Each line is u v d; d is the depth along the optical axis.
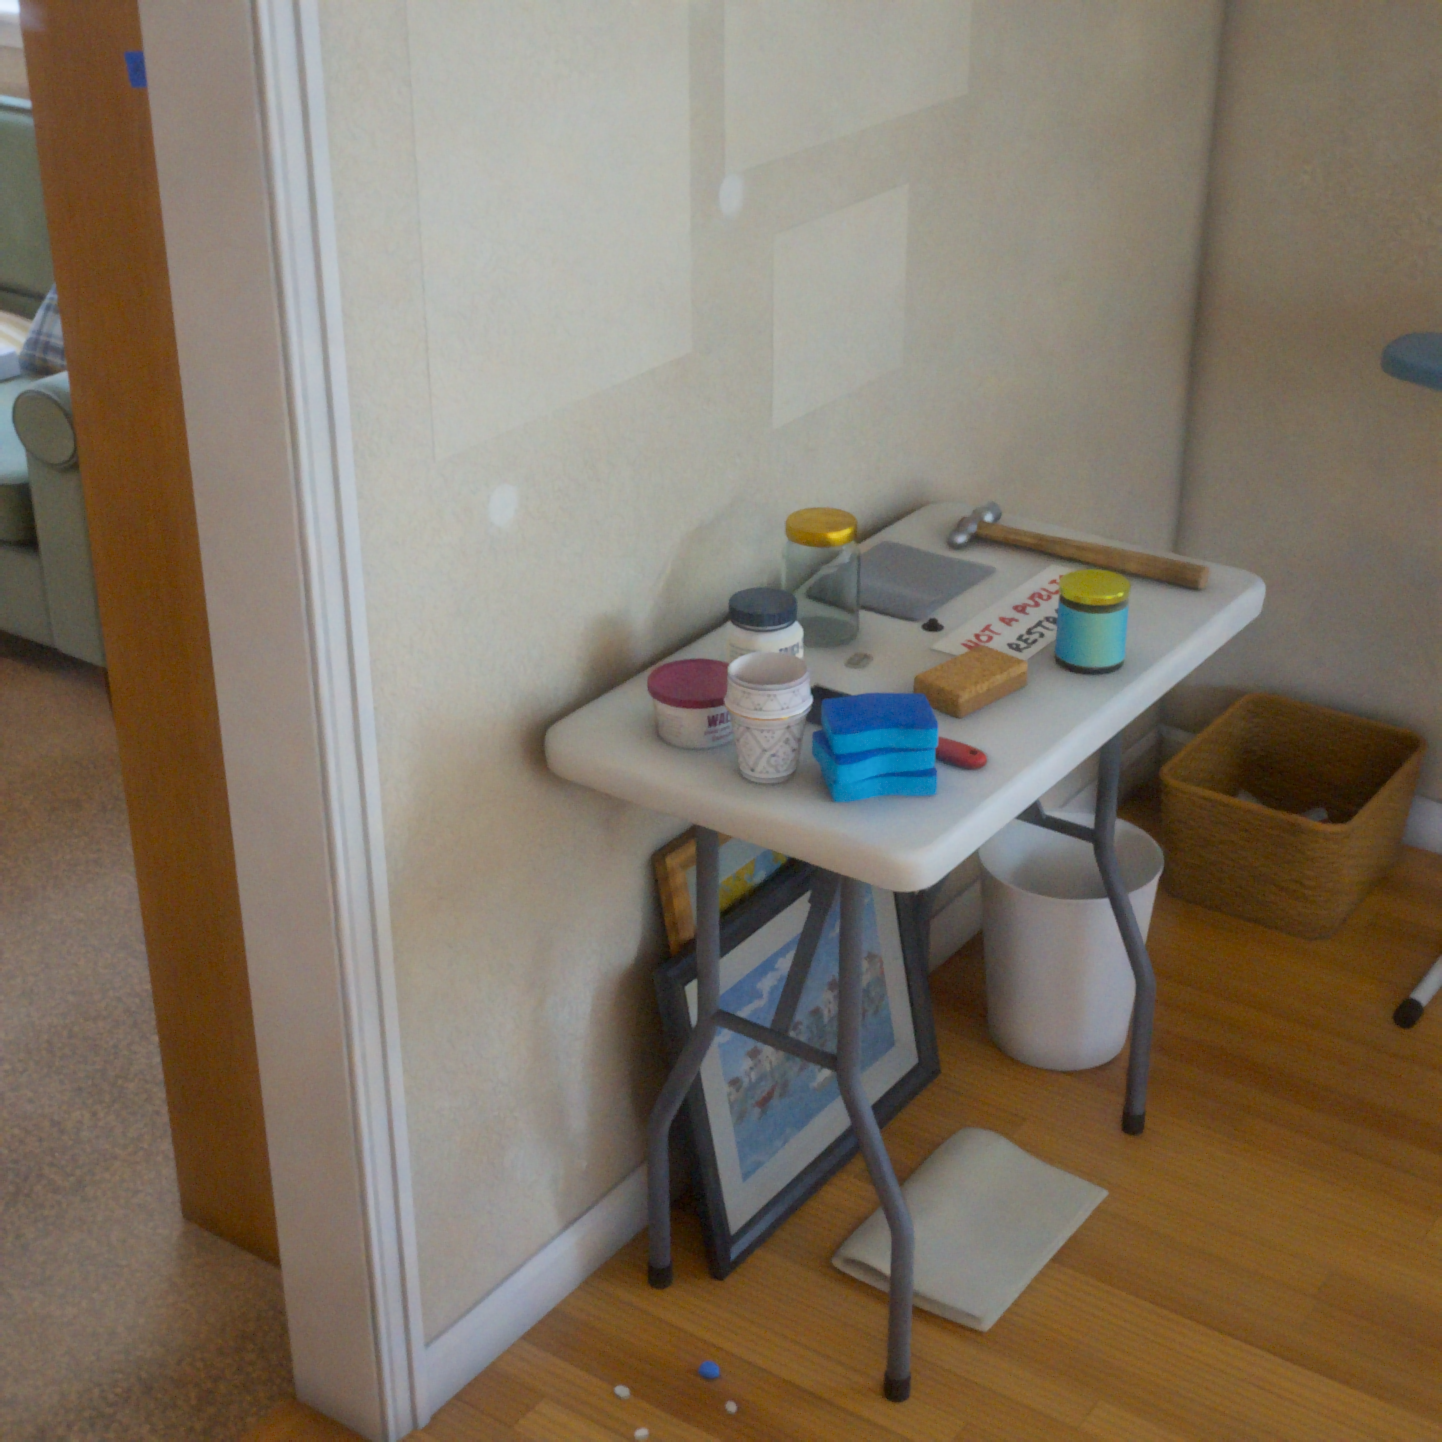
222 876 2.466
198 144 1.861
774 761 2.178
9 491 3.803
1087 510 3.314
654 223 2.279
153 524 2.311
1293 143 3.274
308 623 2.010
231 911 2.480
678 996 2.545
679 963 2.547
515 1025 2.439
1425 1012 3.158
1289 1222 2.759
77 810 3.685
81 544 3.757
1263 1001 3.183
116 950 3.311
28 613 3.942
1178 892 3.424
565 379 2.225
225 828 2.430
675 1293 2.650
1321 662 3.552
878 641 2.485
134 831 2.530
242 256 1.880
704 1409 2.483
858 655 2.451
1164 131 3.202
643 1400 2.496
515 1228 2.541
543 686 2.325
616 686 2.433
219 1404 2.492
